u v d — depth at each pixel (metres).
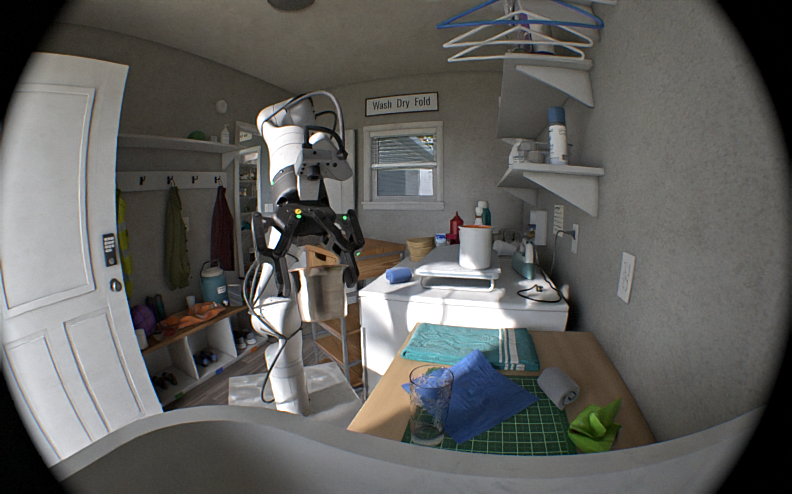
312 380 0.848
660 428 0.287
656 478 0.075
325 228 0.356
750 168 0.145
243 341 2.267
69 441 0.481
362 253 1.751
